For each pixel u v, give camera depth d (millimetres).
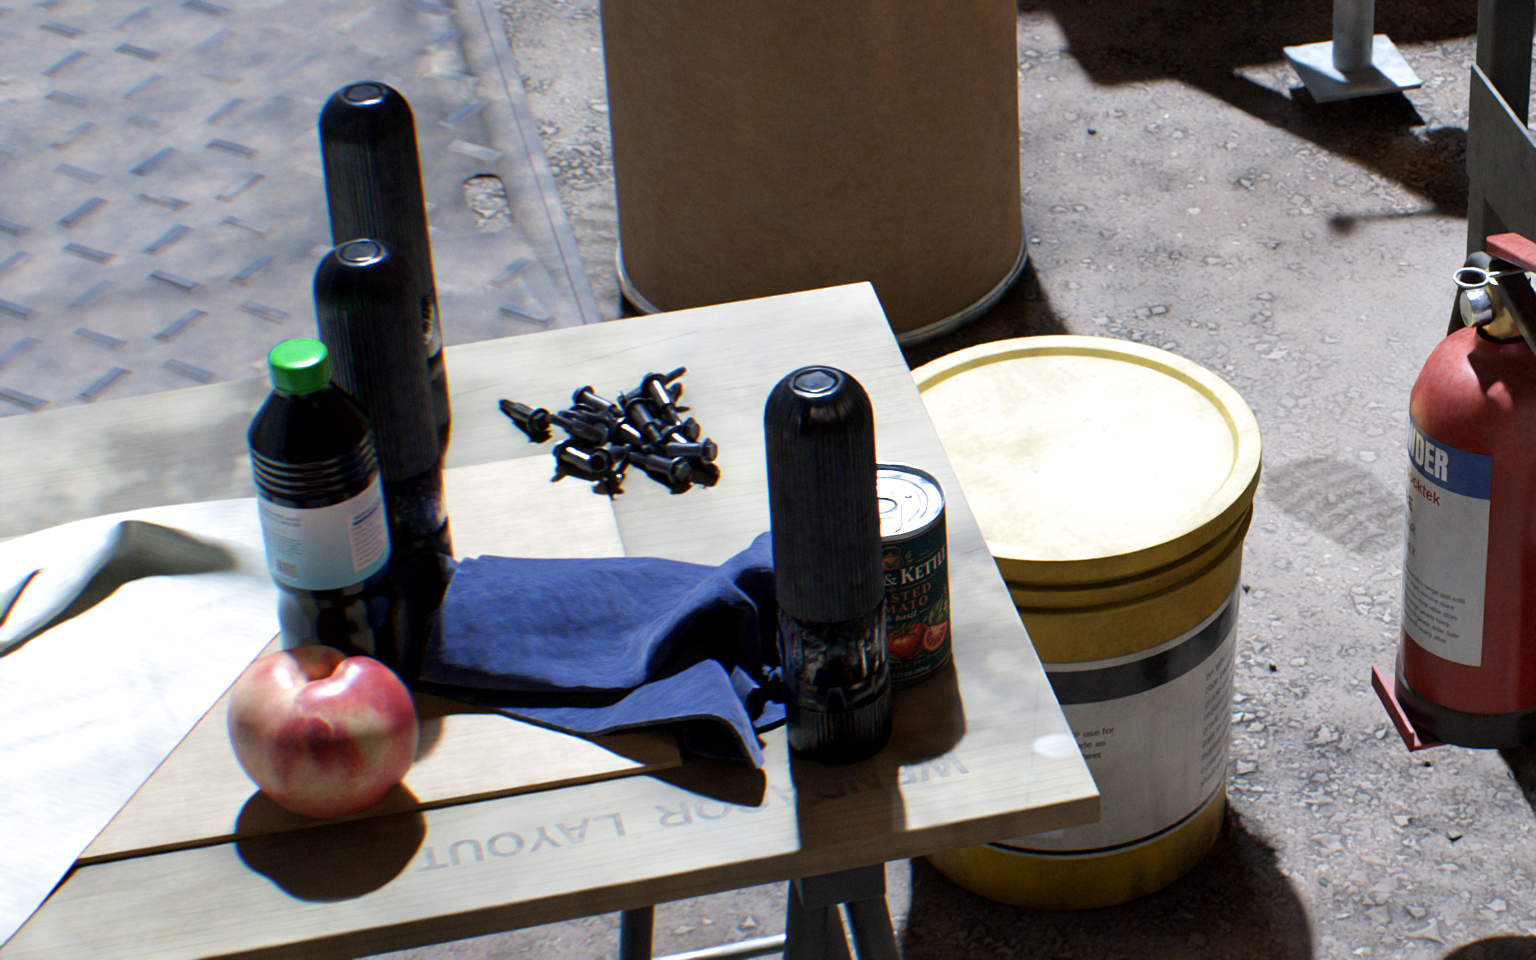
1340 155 4059
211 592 2002
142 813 1847
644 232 3684
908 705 1954
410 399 1917
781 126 3538
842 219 3604
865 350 2236
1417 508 2781
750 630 1939
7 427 2136
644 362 2217
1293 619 3364
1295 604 3383
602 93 4127
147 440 2130
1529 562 2774
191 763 1882
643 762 1900
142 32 4212
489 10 4268
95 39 4196
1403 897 3054
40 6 4258
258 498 1866
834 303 2278
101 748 1886
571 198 3936
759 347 2235
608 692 1941
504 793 1879
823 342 2242
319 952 1788
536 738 1912
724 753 1909
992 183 3713
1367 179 4018
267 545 1881
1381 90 4093
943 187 3646
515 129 4044
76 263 3788
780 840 1860
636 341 2236
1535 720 2862
